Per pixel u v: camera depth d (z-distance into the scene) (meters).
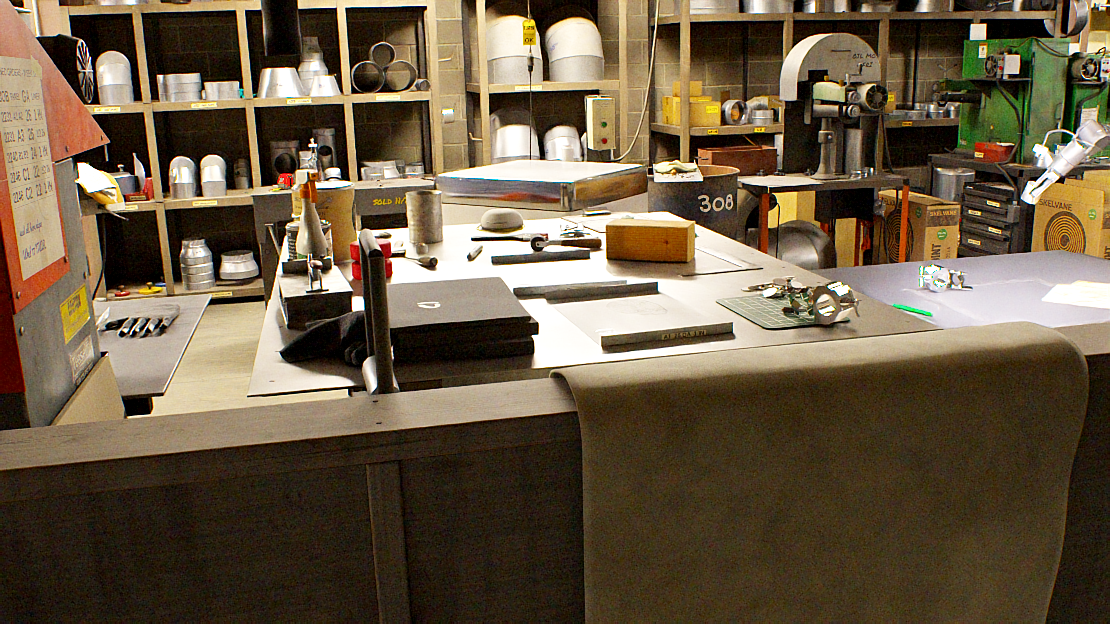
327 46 6.860
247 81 6.050
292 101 6.144
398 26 6.935
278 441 1.109
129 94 6.032
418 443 1.143
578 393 1.189
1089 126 2.623
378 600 1.184
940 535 1.301
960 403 1.271
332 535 1.156
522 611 1.238
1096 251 5.533
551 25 6.724
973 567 1.331
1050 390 1.303
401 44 6.970
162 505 1.101
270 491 1.125
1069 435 1.333
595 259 2.425
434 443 1.148
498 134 6.695
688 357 1.299
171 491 1.099
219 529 1.123
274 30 1.393
